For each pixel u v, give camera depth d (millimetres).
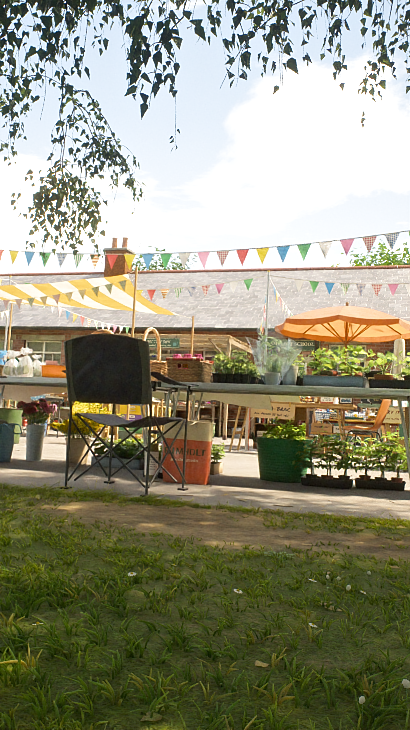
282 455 4990
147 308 12622
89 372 3753
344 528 2880
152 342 16181
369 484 4855
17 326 20354
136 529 2586
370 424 11469
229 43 3822
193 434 4541
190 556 2127
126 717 967
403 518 3307
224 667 1183
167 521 2826
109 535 2427
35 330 20493
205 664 1193
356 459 4833
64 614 1447
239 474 5558
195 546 2300
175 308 20054
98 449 5690
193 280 22085
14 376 5245
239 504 3536
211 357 17677
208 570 1942
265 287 20711
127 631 1354
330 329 12386
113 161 4645
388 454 4807
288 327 12007
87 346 3760
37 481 4186
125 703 1014
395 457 4798
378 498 4199
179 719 970
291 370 4722
